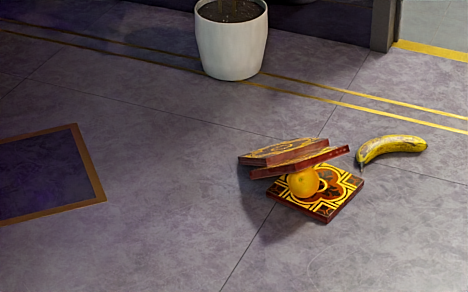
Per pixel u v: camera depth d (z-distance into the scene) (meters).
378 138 1.872
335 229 1.677
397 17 2.262
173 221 1.705
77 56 2.269
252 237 1.662
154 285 1.555
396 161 1.859
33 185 1.804
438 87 2.113
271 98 2.078
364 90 2.104
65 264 1.603
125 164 1.864
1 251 1.633
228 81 2.147
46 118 2.021
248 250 1.631
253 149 1.904
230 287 1.549
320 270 1.582
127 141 1.937
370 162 1.858
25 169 1.852
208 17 2.097
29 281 1.564
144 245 1.646
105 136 1.955
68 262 1.607
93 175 1.832
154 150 1.906
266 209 1.732
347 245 1.638
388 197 1.757
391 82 2.135
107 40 2.338
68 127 1.987
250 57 2.108
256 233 1.671
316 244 1.642
